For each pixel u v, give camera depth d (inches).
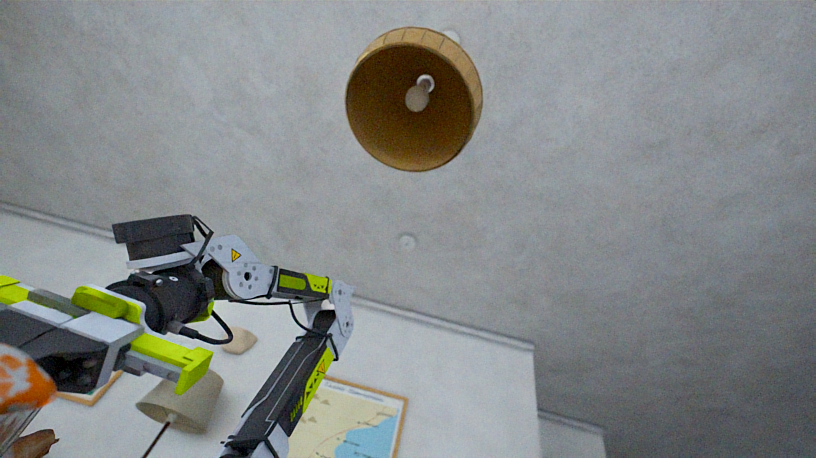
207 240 14.76
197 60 70.67
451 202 81.07
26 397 6.68
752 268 76.62
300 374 19.85
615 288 88.31
